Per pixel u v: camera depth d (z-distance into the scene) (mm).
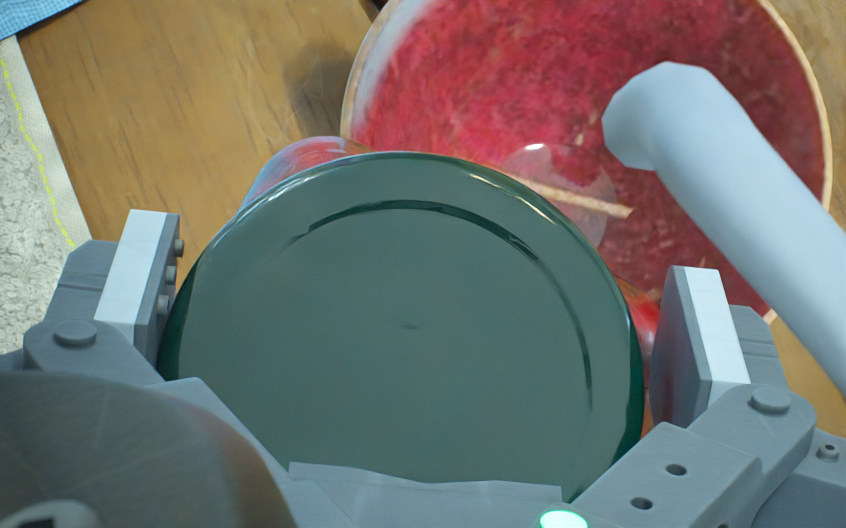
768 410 251
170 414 83
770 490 243
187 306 271
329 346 273
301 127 514
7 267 489
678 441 233
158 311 264
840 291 109
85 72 508
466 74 488
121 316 253
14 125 497
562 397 275
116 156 504
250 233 274
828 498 250
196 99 511
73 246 493
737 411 252
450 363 275
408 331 275
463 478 271
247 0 520
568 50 494
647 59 490
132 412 84
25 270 489
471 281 277
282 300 273
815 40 545
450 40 469
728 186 107
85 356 241
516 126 508
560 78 502
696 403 262
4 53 501
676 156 108
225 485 76
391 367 274
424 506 224
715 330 274
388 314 275
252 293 273
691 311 278
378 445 271
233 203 506
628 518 216
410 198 278
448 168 280
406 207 278
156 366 273
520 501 227
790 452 246
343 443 270
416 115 476
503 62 493
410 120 473
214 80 513
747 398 255
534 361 276
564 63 498
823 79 543
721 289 286
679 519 217
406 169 279
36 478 82
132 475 79
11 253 490
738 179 107
